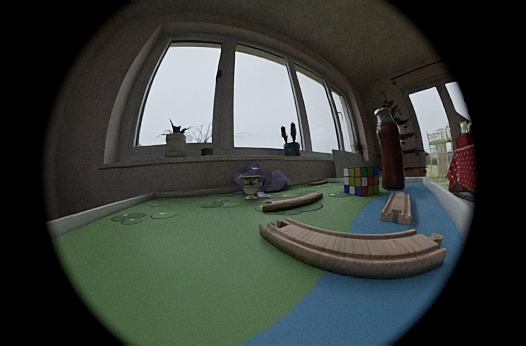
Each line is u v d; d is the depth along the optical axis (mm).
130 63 263
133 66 293
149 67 404
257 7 432
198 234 119
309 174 727
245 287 50
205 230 131
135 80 370
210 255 82
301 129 886
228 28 547
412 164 894
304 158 698
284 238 89
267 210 203
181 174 443
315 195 257
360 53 748
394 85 856
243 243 103
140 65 349
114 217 115
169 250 78
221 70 591
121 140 379
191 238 107
